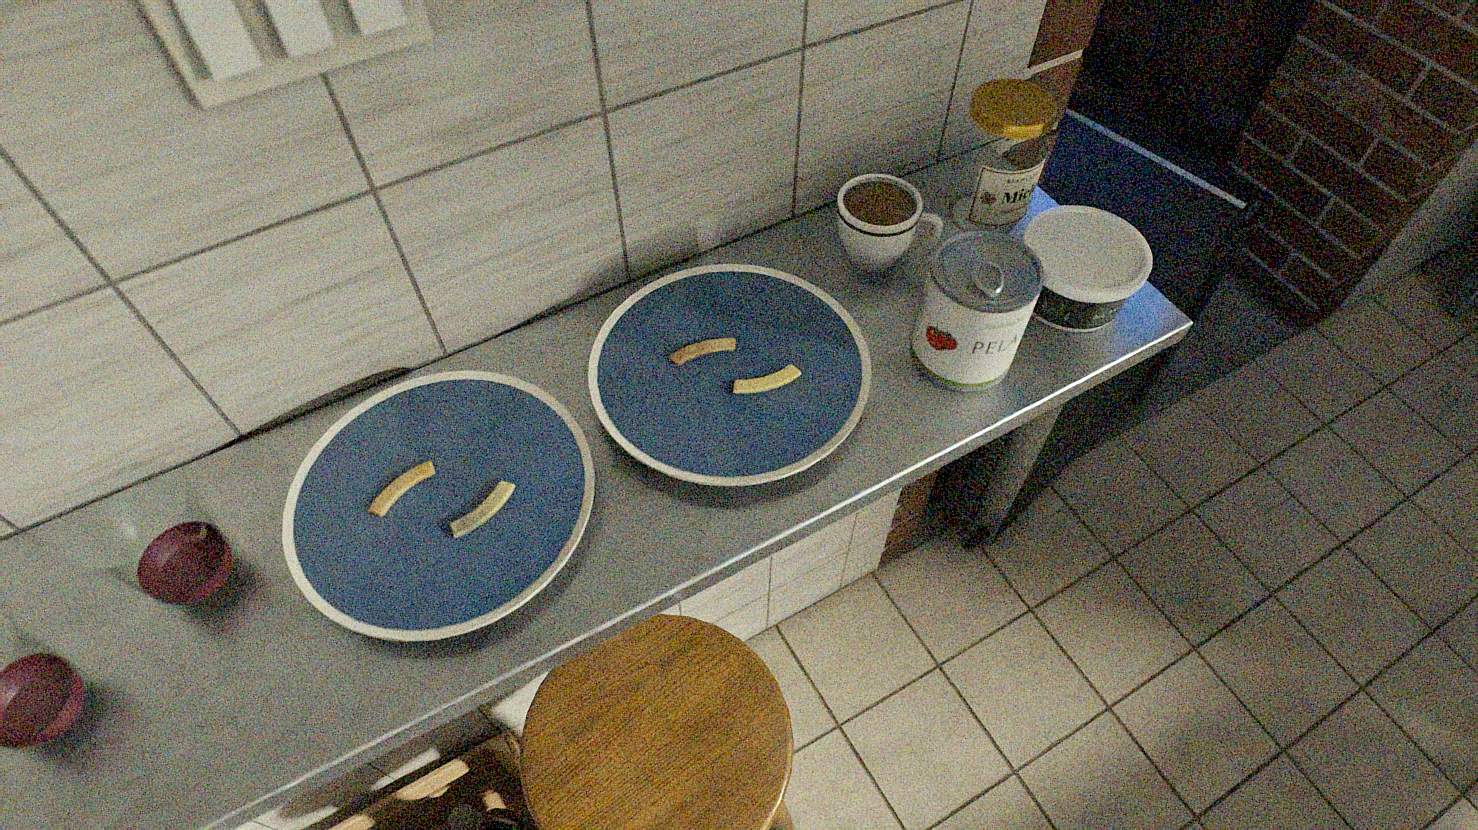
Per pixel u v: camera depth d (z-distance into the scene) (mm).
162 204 427
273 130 429
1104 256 597
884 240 610
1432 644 1412
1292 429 1670
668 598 508
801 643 1425
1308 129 1614
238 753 450
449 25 436
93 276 436
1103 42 2223
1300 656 1403
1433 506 1567
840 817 1268
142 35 368
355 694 469
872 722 1349
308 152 448
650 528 529
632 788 870
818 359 582
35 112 368
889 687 1381
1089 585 1481
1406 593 1466
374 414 557
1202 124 2089
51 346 451
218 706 464
